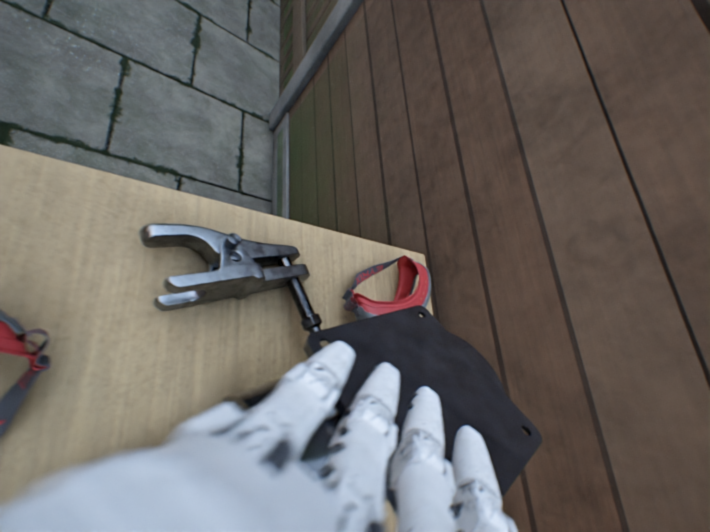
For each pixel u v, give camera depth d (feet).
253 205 4.343
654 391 1.133
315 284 1.355
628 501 1.149
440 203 2.048
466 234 1.857
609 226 1.305
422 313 1.062
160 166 3.677
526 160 1.625
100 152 3.319
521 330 1.532
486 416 0.796
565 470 1.315
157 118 3.815
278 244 1.196
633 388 1.179
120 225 0.948
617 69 1.356
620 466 1.179
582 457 1.275
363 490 0.179
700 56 1.153
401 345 0.879
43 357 0.726
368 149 2.794
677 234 1.139
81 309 0.837
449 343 0.980
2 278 0.759
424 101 2.297
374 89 2.844
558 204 1.474
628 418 1.179
